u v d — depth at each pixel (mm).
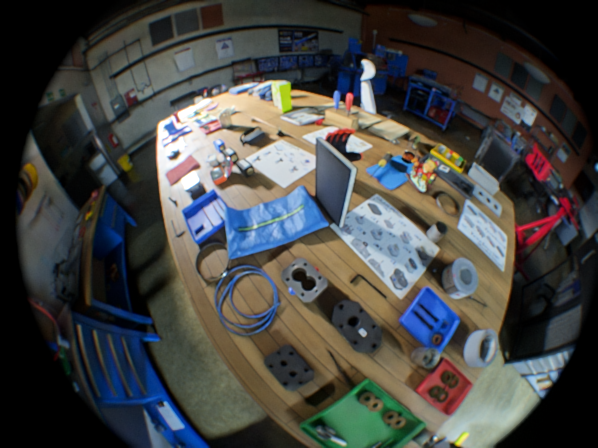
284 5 2549
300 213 492
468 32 1705
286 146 746
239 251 417
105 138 1707
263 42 3379
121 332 499
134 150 2948
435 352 234
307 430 169
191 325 990
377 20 3766
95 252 841
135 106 2272
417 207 528
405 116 3461
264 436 488
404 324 304
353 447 128
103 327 368
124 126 2329
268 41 3433
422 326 306
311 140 777
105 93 1307
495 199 566
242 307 352
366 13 3610
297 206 509
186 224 467
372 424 170
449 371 214
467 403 417
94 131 1269
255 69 3971
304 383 238
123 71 1348
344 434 159
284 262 423
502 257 384
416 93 3238
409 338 296
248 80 4118
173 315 1013
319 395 232
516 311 798
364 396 219
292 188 579
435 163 505
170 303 1071
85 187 1618
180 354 823
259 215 506
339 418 190
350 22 4065
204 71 3046
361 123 886
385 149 743
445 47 2913
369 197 553
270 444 438
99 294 743
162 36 1444
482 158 1842
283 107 1020
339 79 3816
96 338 254
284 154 705
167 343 853
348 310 331
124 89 1714
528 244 835
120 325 685
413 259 417
